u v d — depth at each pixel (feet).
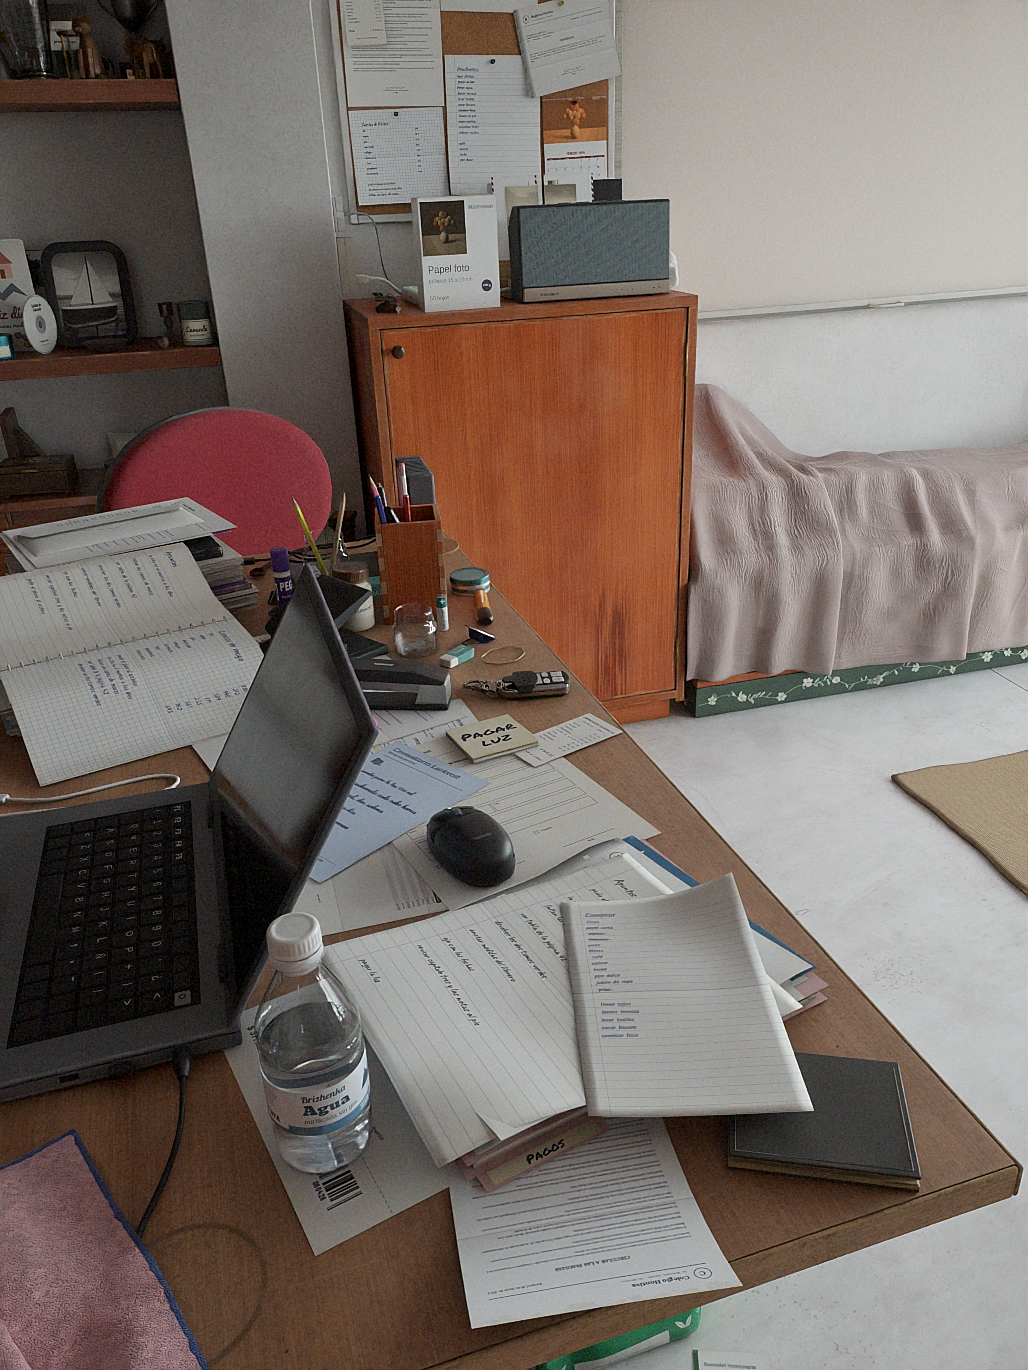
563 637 8.428
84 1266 1.955
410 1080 2.176
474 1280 1.860
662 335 7.627
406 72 7.761
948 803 7.653
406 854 3.121
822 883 6.909
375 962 2.519
